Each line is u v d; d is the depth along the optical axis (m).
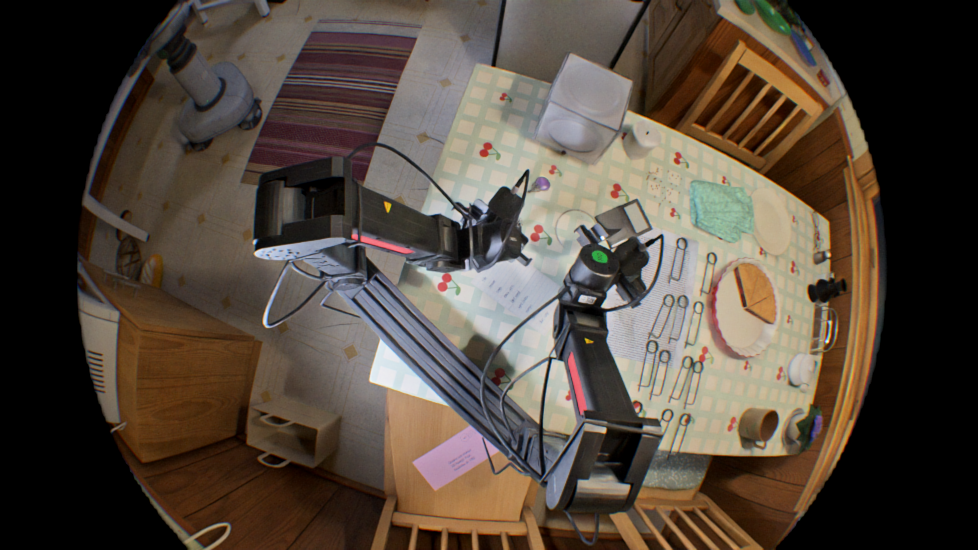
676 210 0.879
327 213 0.393
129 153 1.568
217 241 1.529
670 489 1.041
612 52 1.356
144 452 0.640
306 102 1.666
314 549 0.791
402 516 0.914
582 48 1.369
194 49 1.050
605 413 0.365
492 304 0.812
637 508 0.906
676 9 1.360
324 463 1.403
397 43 1.752
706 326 0.834
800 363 0.770
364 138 1.647
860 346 0.682
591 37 1.295
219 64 1.415
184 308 1.237
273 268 1.529
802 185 1.199
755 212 0.894
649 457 0.350
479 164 0.863
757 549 0.546
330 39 1.742
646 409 0.792
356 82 1.696
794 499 0.706
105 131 0.800
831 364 0.838
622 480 0.357
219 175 1.582
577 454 0.348
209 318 1.309
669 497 1.036
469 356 0.790
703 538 0.717
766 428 0.747
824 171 1.034
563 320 0.579
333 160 0.382
